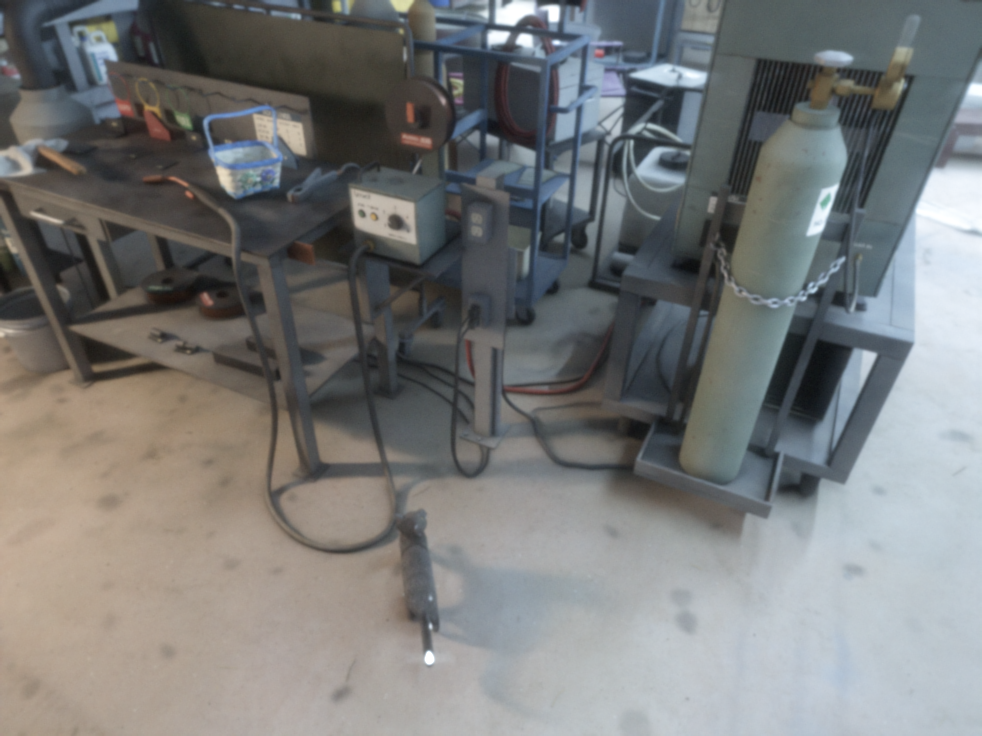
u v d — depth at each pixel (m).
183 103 2.417
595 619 1.914
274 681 1.762
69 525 2.149
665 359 2.544
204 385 2.701
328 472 2.340
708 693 1.755
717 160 1.835
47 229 3.730
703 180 1.880
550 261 3.205
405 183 1.897
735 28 1.653
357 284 3.334
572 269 3.486
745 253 1.643
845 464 2.065
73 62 4.214
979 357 2.932
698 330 2.700
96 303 3.158
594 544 2.118
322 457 2.397
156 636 1.857
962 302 3.283
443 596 1.964
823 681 1.788
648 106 4.081
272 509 2.181
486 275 2.068
